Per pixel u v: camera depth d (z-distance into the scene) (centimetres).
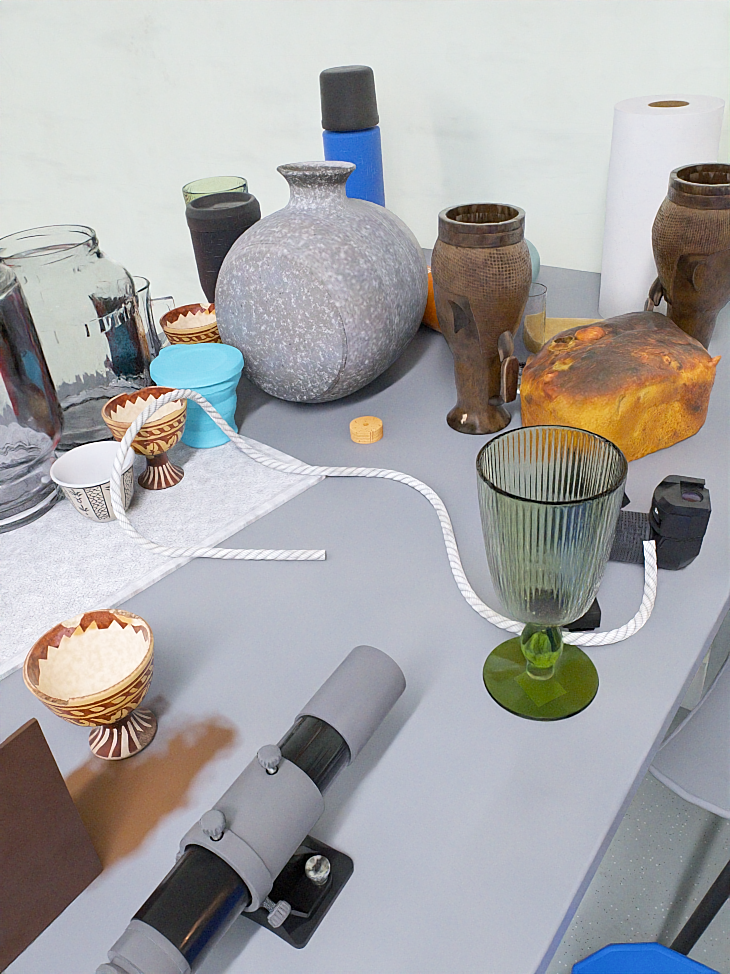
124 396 75.6
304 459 78.8
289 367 80.5
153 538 69.5
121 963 32.4
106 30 144.4
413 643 57.5
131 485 71.0
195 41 134.4
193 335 88.6
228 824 36.1
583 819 45.5
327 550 66.9
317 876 41.7
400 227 84.5
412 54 114.0
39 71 159.6
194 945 33.2
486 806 46.6
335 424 83.9
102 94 152.8
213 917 34.0
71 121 161.3
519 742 50.0
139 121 150.7
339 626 59.5
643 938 111.1
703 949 109.4
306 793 38.0
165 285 169.4
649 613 57.3
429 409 84.9
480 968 39.5
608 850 121.8
